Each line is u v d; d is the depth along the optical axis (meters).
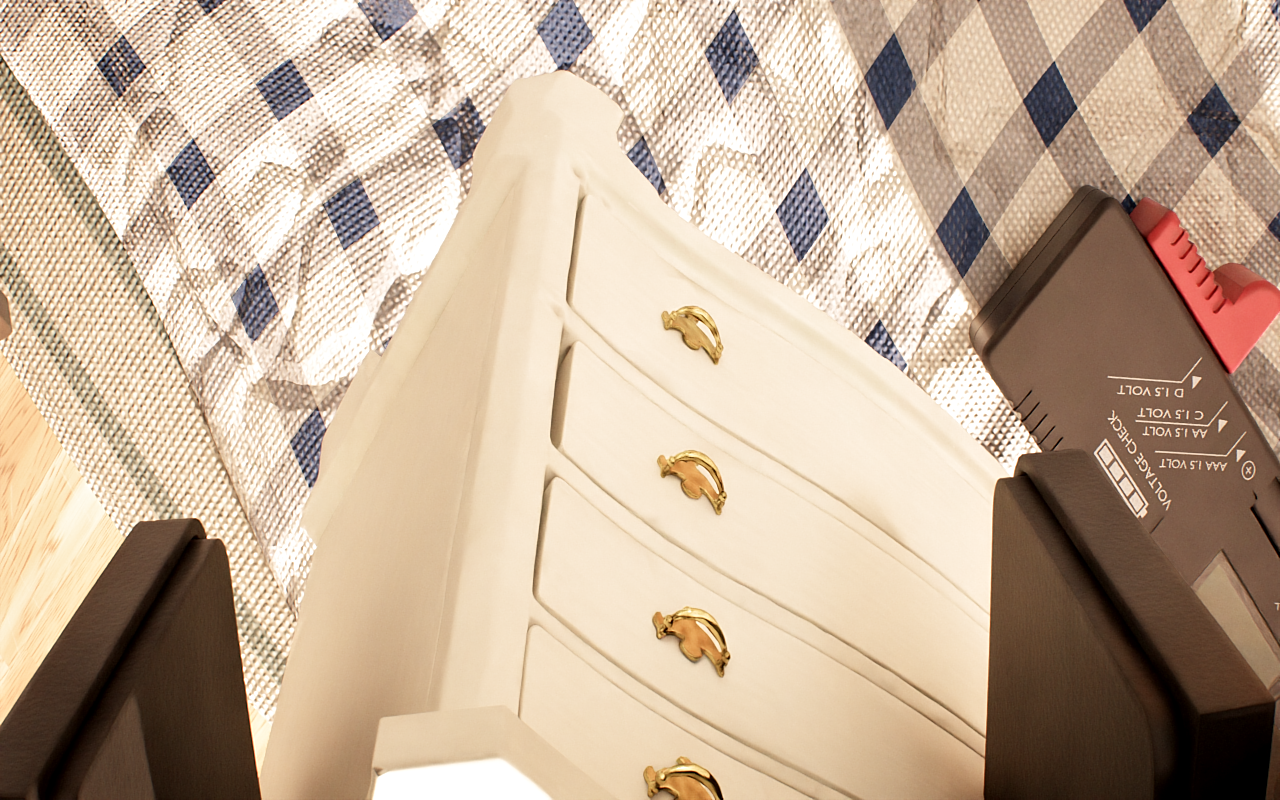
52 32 0.326
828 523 0.126
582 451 0.110
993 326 0.292
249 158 0.326
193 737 0.096
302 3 0.320
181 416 0.339
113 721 0.081
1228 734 0.072
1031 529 0.098
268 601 0.344
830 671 0.112
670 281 0.137
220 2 0.322
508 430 0.106
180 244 0.331
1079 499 0.098
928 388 0.317
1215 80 0.300
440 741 0.078
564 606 0.098
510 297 0.119
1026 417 0.290
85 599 0.093
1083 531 0.093
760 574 0.116
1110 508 0.096
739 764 0.100
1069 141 0.306
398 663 0.101
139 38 0.325
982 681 0.126
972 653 0.128
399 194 0.324
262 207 0.328
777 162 0.314
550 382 0.112
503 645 0.091
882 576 0.126
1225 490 0.288
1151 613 0.082
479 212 0.139
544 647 0.094
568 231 0.128
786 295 0.146
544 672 0.093
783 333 0.143
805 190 0.314
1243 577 0.291
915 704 0.117
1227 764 0.072
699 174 0.316
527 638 0.094
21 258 0.338
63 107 0.329
